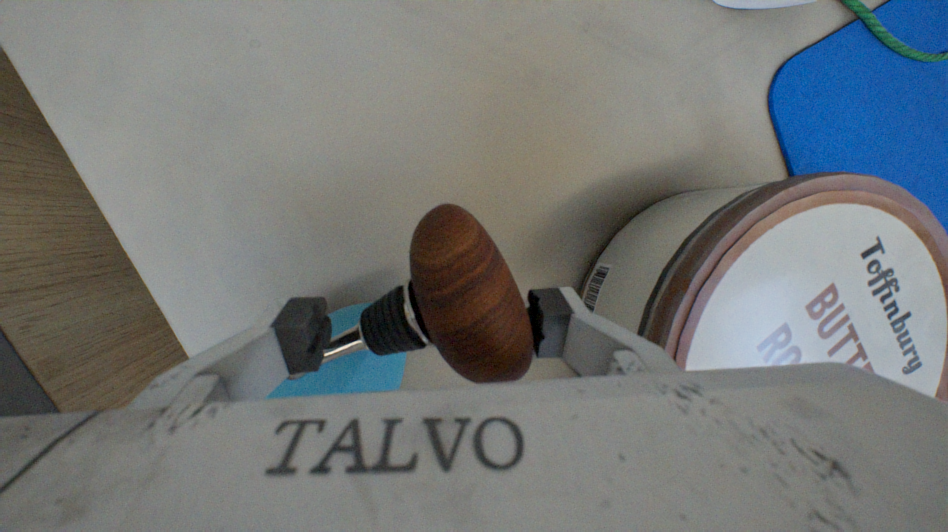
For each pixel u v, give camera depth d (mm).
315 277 177
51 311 210
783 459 50
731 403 59
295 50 163
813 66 219
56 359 202
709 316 139
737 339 143
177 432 51
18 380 181
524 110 189
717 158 217
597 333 90
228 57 158
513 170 191
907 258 157
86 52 148
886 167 241
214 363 75
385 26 170
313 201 172
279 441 50
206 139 160
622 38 195
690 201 178
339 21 166
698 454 50
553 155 195
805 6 217
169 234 162
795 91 219
